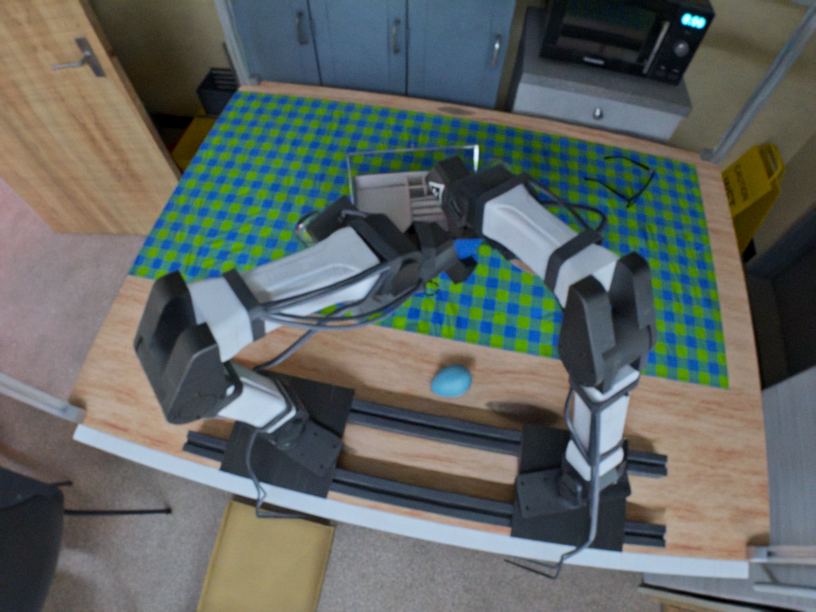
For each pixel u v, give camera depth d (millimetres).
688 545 703
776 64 868
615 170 1120
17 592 810
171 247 984
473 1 1138
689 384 849
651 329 444
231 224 1016
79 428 785
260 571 1421
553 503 694
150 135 1494
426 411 822
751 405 826
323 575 1406
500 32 1201
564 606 1382
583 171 1114
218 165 1105
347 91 1247
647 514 732
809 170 1645
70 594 1330
